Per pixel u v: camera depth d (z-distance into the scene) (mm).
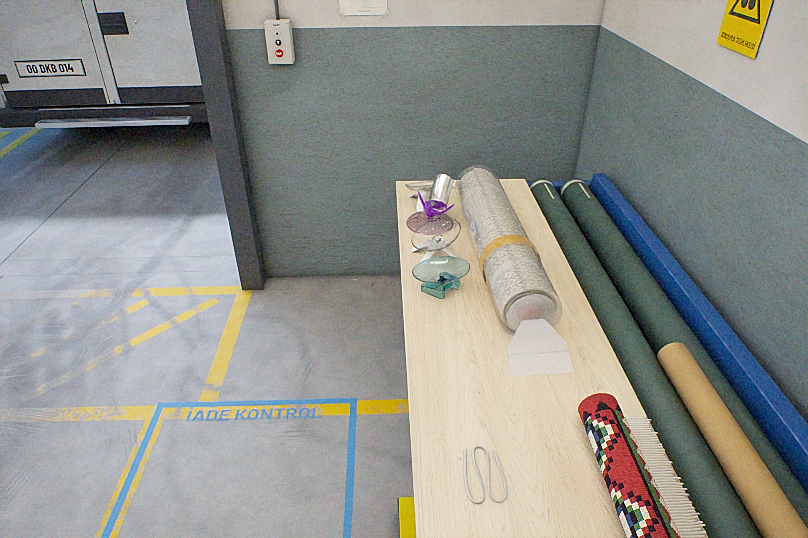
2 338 2801
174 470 2146
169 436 2284
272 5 2456
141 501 2033
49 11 4137
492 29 2542
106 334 2826
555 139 2843
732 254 1606
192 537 1916
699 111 1756
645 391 1411
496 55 2606
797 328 1350
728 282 1628
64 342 2775
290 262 3199
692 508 1118
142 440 2264
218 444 2250
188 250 3505
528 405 1356
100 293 3124
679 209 1897
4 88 4434
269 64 2595
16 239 3637
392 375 2574
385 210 3035
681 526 1084
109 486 2085
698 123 1764
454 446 1256
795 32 1326
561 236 2066
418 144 2835
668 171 1964
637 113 2195
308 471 2142
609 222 2123
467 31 2543
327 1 2455
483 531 1085
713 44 1668
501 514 1115
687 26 1809
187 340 2786
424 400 1372
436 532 1084
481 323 1620
